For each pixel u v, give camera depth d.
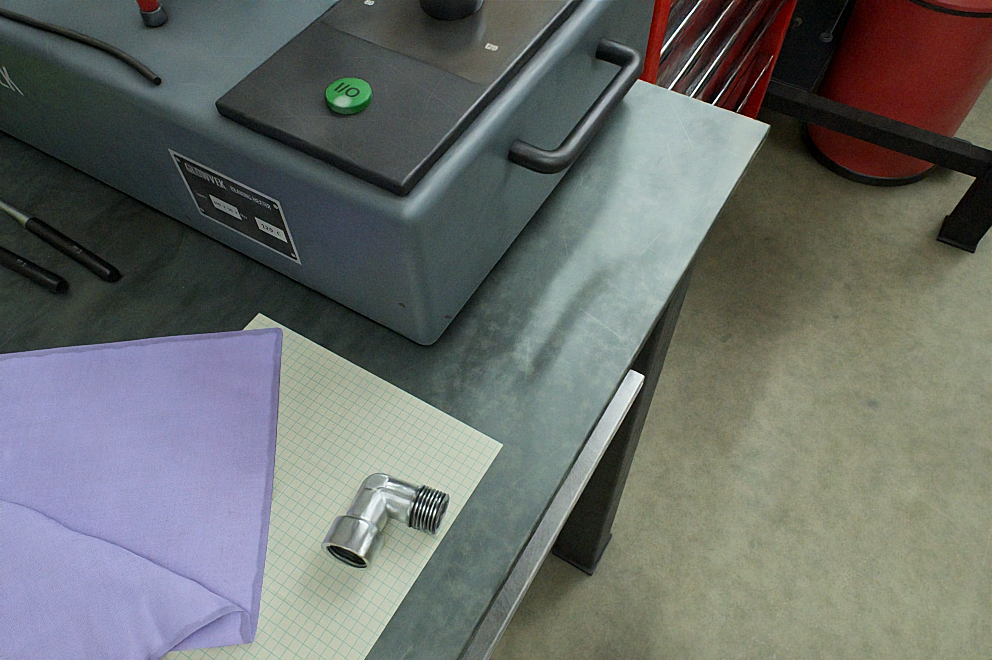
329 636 0.345
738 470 1.309
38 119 0.467
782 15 1.300
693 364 1.432
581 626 1.167
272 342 0.435
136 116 0.394
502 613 0.553
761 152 1.756
